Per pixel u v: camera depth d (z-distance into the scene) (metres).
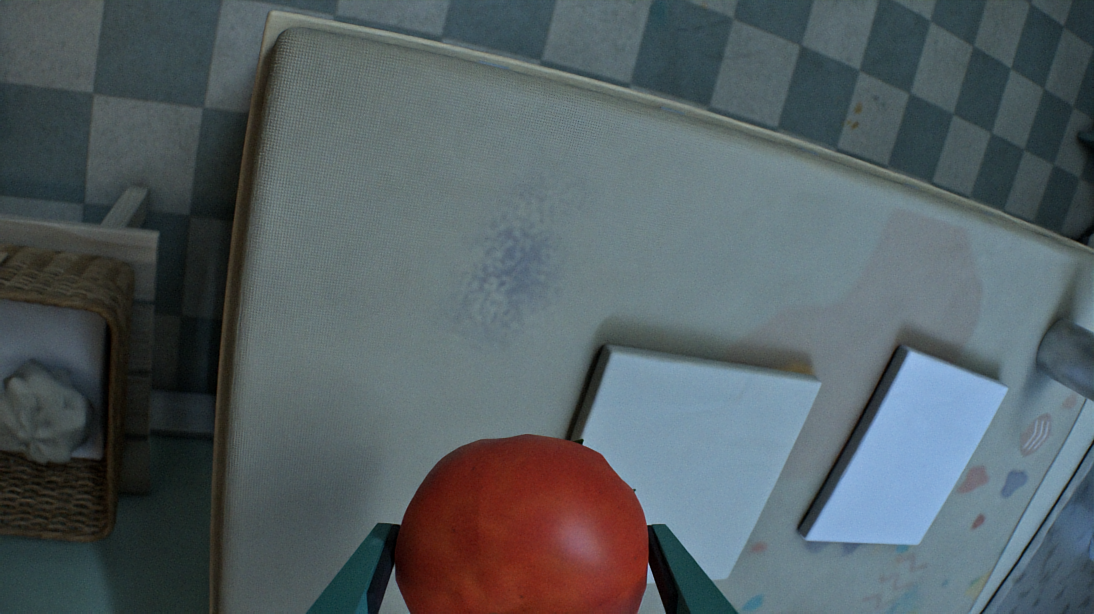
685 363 0.297
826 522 0.379
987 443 0.432
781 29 1.236
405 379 0.267
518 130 0.244
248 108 0.998
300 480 0.268
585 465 0.148
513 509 0.138
